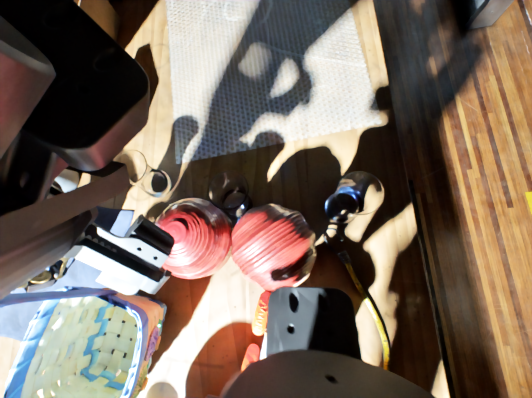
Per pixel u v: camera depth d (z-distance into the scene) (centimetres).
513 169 108.0
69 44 6.6
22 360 24.8
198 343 33.7
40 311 25.4
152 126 41.8
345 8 39.6
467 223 107.2
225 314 33.8
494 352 97.0
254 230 23.3
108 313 34.7
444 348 100.0
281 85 39.0
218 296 34.4
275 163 36.7
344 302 10.4
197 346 33.6
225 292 34.4
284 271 22.8
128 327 35.5
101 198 8.8
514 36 118.8
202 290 35.0
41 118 6.2
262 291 33.5
